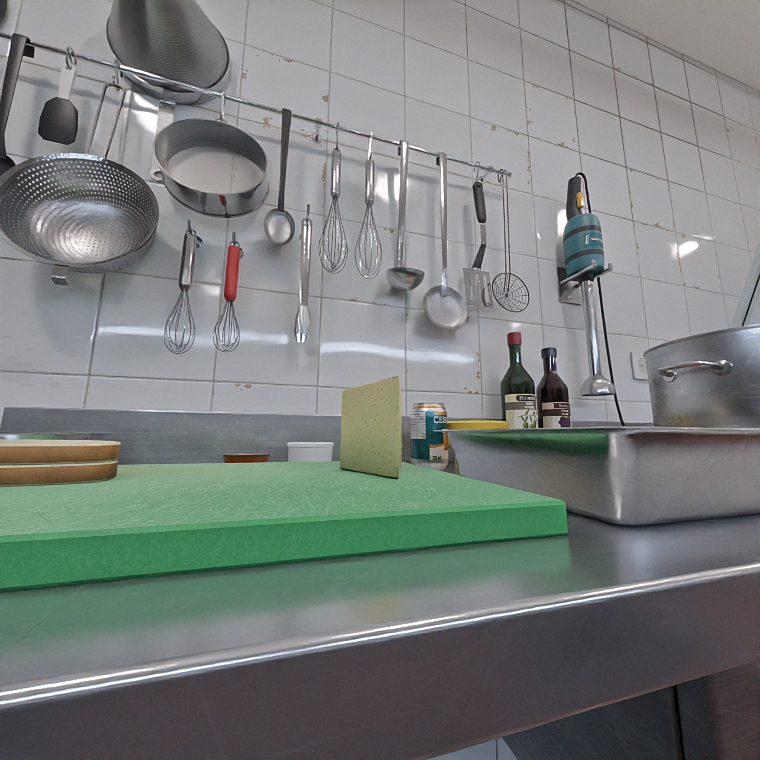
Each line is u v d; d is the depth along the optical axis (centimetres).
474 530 17.8
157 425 58.9
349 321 74.6
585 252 86.7
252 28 78.8
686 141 125.1
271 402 67.0
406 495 21.2
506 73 102.0
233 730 8.6
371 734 9.5
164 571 13.5
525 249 93.2
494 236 90.7
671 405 48.7
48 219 58.9
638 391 97.6
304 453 55.2
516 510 18.7
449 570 14.4
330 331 72.9
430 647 10.3
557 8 114.5
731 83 142.0
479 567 14.7
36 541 12.5
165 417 59.4
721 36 127.8
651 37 128.3
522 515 18.8
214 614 10.7
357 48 86.9
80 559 12.8
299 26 82.7
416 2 95.6
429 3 97.0
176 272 65.5
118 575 13.1
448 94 93.7
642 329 102.2
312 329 71.8
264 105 71.5
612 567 14.8
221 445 61.4
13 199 59.4
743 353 41.8
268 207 73.1
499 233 91.4
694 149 125.9
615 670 12.1
